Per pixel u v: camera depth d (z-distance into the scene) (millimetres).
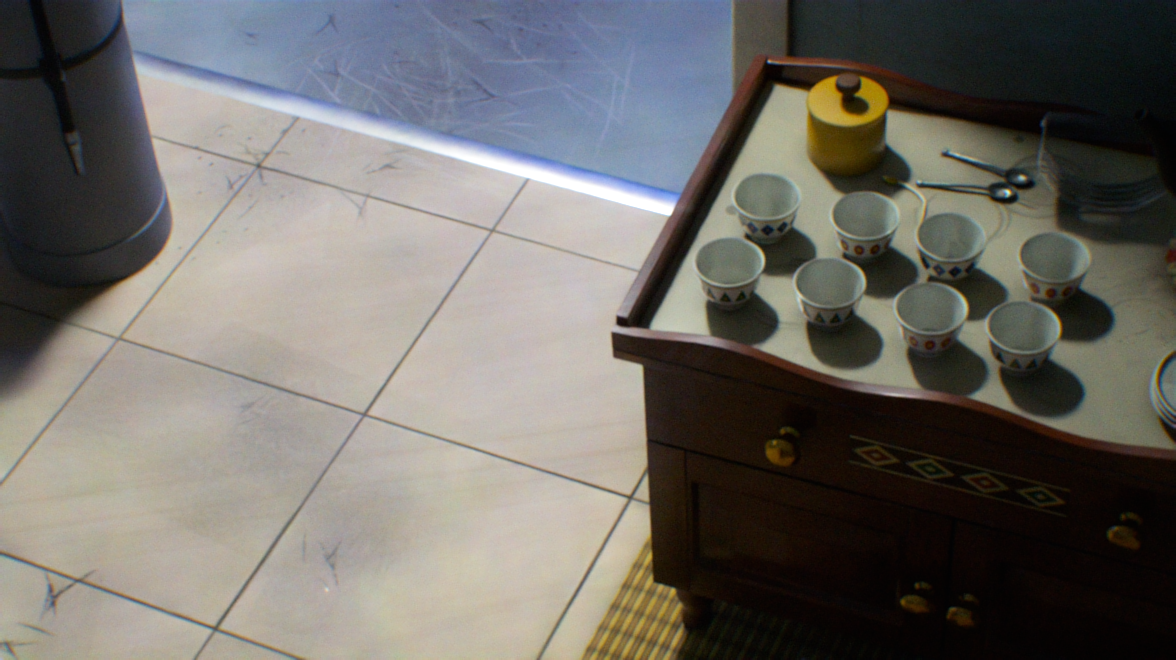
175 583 2570
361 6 3268
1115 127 2183
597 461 2659
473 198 2979
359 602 2538
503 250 2909
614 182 2980
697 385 2180
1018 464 2090
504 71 3151
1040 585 2199
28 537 2628
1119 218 2238
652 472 2292
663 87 3109
